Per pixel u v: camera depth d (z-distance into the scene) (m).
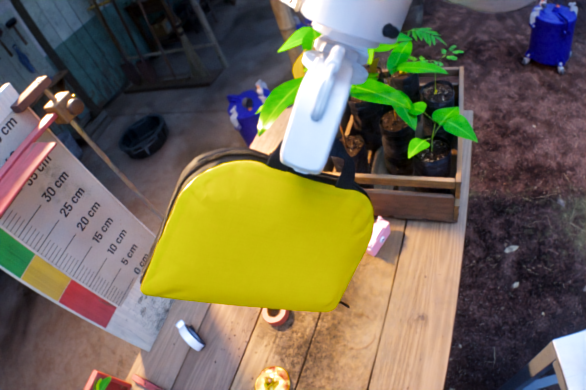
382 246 0.887
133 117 3.446
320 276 0.457
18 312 2.185
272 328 0.827
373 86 0.661
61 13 3.097
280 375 0.733
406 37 0.681
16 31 2.633
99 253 0.722
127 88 3.986
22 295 2.284
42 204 0.596
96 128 3.474
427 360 0.687
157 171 2.724
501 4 0.206
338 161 0.843
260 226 0.387
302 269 0.440
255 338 0.822
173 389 0.786
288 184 0.381
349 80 0.264
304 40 0.778
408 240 0.876
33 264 0.582
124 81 3.974
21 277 0.559
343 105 0.250
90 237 0.699
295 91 0.641
